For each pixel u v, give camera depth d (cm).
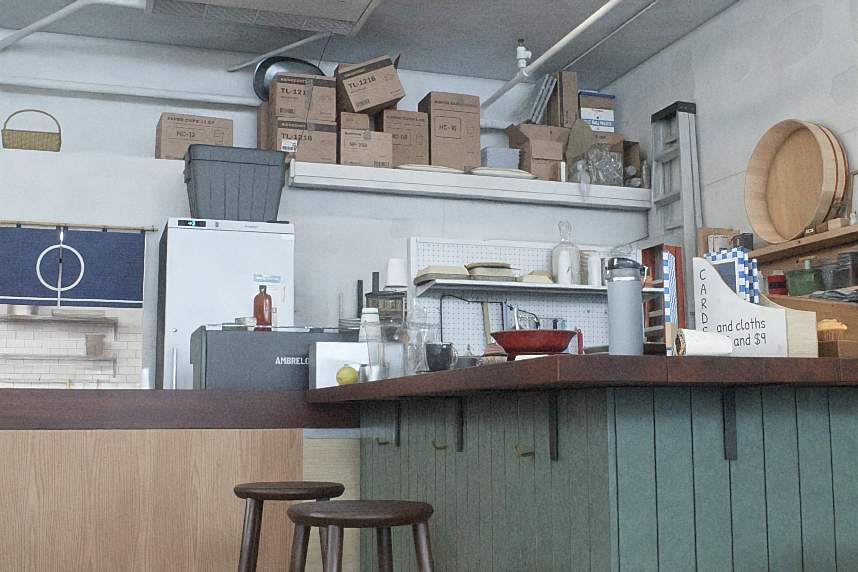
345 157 639.8
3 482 348.8
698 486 210.7
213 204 555.3
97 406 362.8
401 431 341.2
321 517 200.5
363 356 382.4
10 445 351.2
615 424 206.5
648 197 703.5
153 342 598.9
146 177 609.9
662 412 210.1
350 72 653.3
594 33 678.5
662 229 702.6
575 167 693.5
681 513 208.6
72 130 663.6
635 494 205.6
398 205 661.4
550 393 230.0
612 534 202.8
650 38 687.6
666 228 687.6
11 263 573.7
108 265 591.6
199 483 371.0
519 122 742.9
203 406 375.3
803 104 563.4
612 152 724.3
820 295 354.2
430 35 681.4
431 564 207.7
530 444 241.1
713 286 216.8
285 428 384.6
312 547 381.8
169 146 628.3
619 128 766.1
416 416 326.1
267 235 548.9
